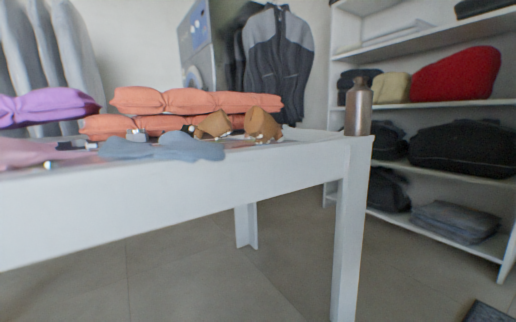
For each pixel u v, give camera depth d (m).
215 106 0.675
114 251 1.391
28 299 1.035
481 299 0.979
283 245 1.414
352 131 0.598
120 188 0.318
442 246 1.366
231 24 1.654
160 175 0.345
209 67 1.681
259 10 1.753
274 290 1.055
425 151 1.216
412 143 1.321
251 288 1.070
